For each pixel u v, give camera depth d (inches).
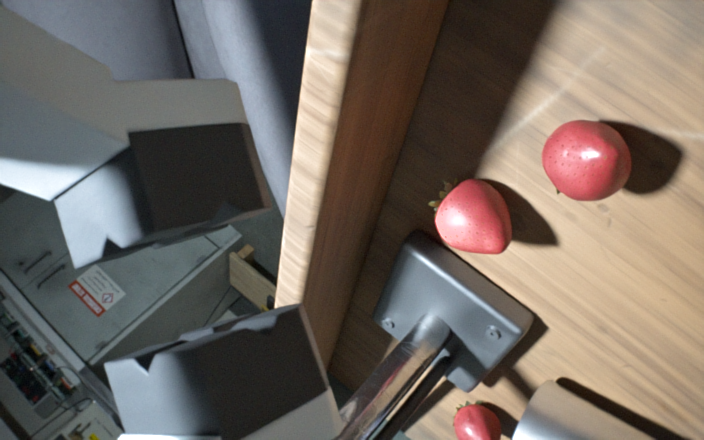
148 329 99.07
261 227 100.29
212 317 119.31
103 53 41.96
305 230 8.18
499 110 7.42
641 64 5.81
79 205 2.46
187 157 2.32
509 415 11.60
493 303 9.23
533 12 6.28
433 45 7.23
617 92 6.19
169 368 2.25
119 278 98.24
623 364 8.61
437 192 9.11
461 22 6.99
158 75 45.28
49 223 101.99
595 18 5.85
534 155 7.48
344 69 5.87
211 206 2.35
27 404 106.39
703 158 5.93
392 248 10.77
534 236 8.32
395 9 5.77
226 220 2.56
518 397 11.00
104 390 86.52
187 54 47.45
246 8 23.89
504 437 12.25
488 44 6.93
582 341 8.93
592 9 5.81
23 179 2.40
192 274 101.34
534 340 9.69
